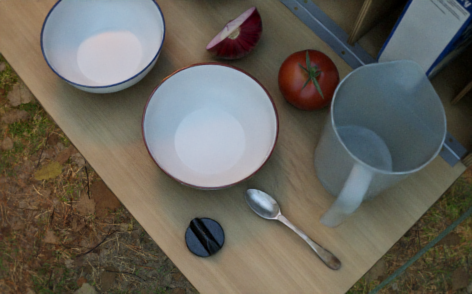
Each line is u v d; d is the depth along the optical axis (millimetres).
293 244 629
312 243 621
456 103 702
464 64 723
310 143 672
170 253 619
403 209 649
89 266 1298
